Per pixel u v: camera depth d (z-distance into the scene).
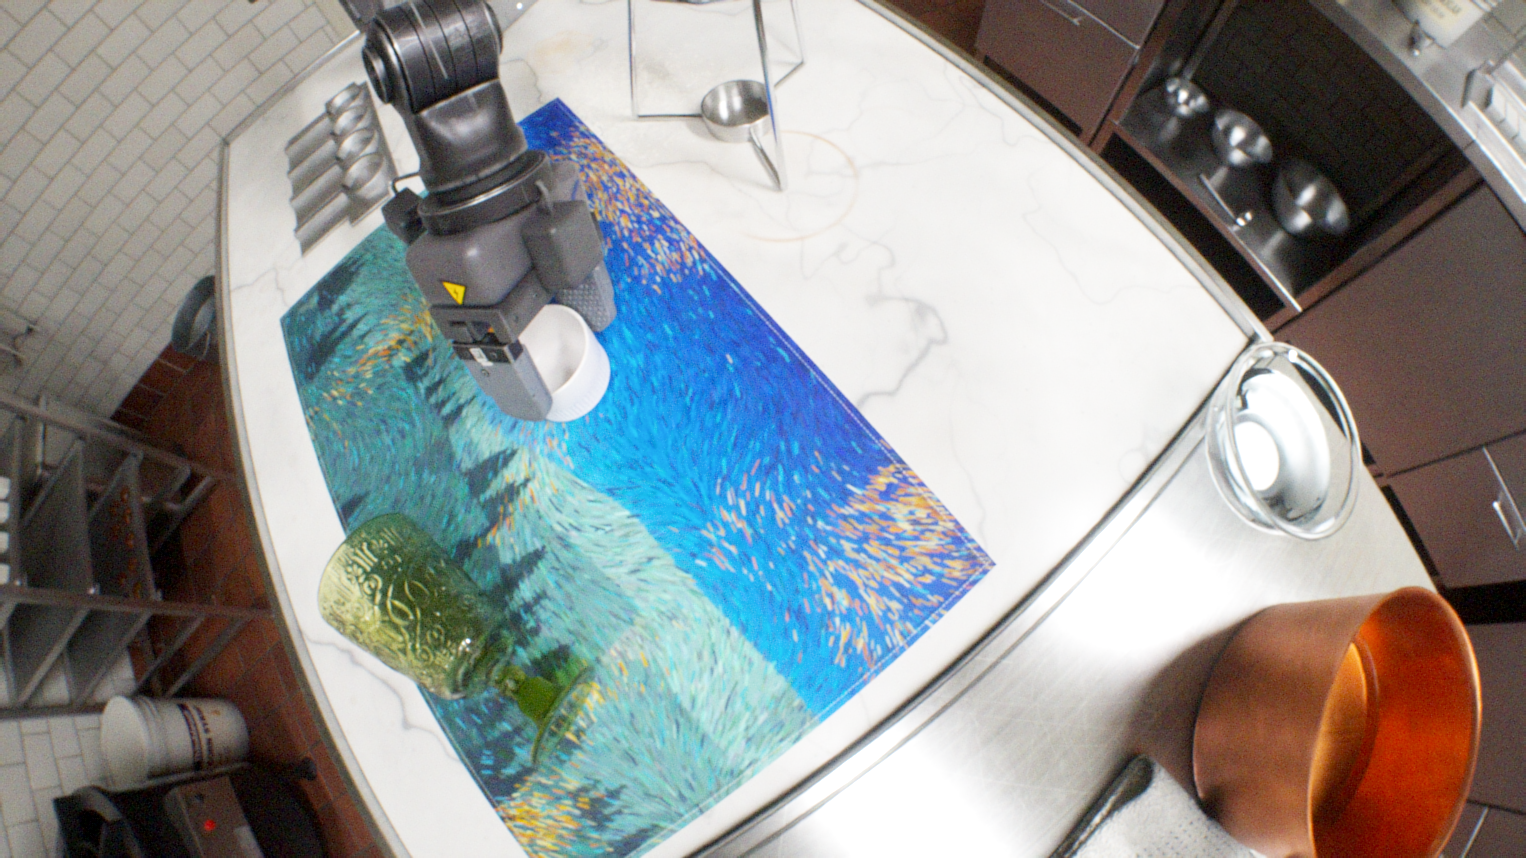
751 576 0.308
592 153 0.410
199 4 0.684
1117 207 0.392
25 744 0.460
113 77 0.616
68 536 0.613
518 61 0.463
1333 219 1.098
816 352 0.352
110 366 1.062
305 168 0.432
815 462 0.328
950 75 0.439
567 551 0.312
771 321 0.357
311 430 0.338
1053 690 0.274
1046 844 0.246
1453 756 0.159
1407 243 0.724
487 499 0.322
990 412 0.338
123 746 0.644
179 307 1.197
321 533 0.316
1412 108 0.823
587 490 0.324
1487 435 0.694
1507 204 0.477
